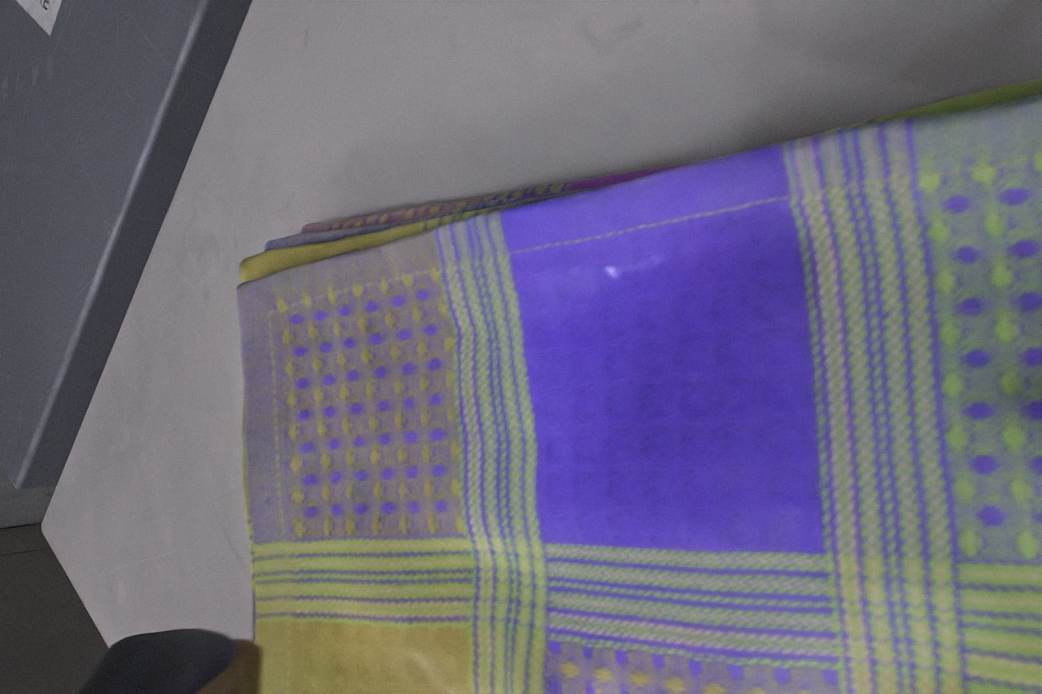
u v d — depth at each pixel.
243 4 0.351
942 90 0.186
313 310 0.267
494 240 0.228
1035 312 0.161
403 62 0.277
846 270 0.182
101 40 0.382
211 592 0.330
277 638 0.269
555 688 0.222
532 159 0.248
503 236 0.226
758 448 0.192
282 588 0.271
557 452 0.225
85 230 0.387
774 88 0.208
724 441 0.196
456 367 0.242
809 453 0.186
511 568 0.236
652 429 0.207
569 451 0.222
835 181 0.178
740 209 0.191
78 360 0.400
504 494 0.234
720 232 0.195
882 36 0.194
